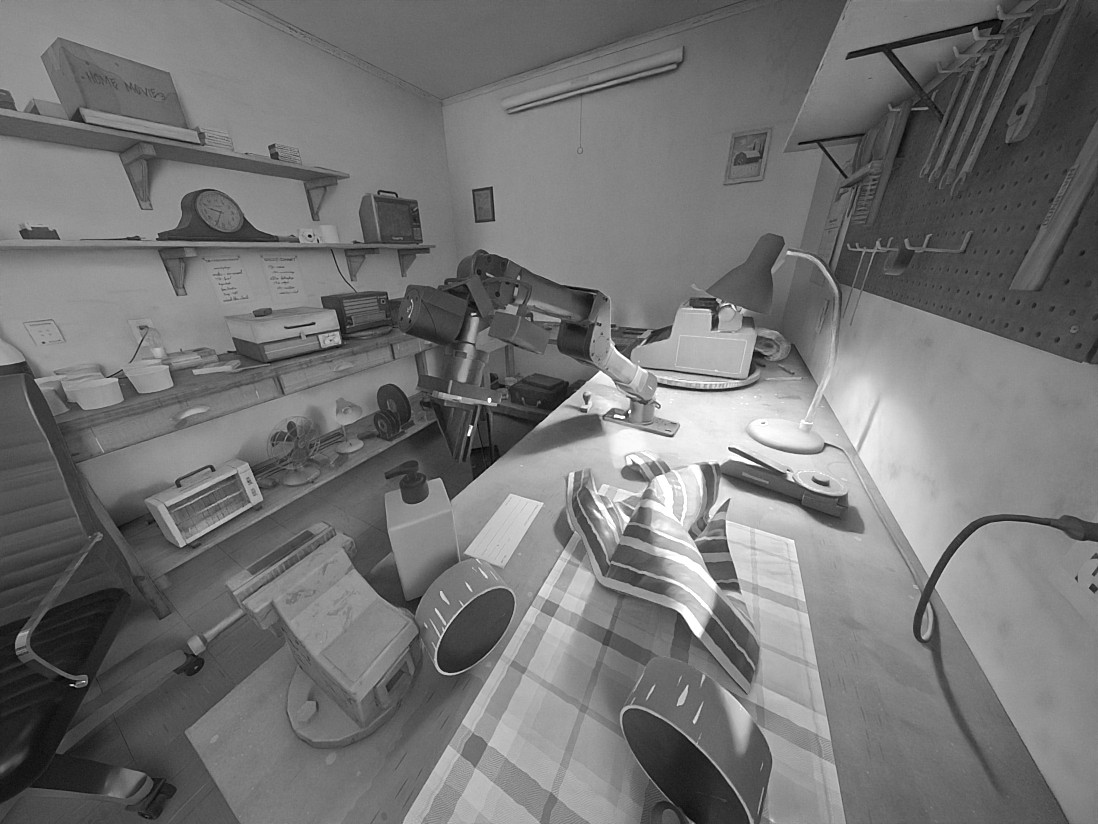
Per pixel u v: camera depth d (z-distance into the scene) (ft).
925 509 1.608
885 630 1.286
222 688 3.584
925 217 1.929
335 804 0.913
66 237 4.208
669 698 0.848
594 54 6.794
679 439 2.654
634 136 6.973
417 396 9.422
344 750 1.015
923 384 1.807
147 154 4.116
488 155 8.647
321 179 6.088
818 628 1.302
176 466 5.467
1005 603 1.129
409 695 1.141
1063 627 0.946
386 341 6.392
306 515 6.037
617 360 2.296
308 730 1.026
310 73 6.170
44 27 3.836
